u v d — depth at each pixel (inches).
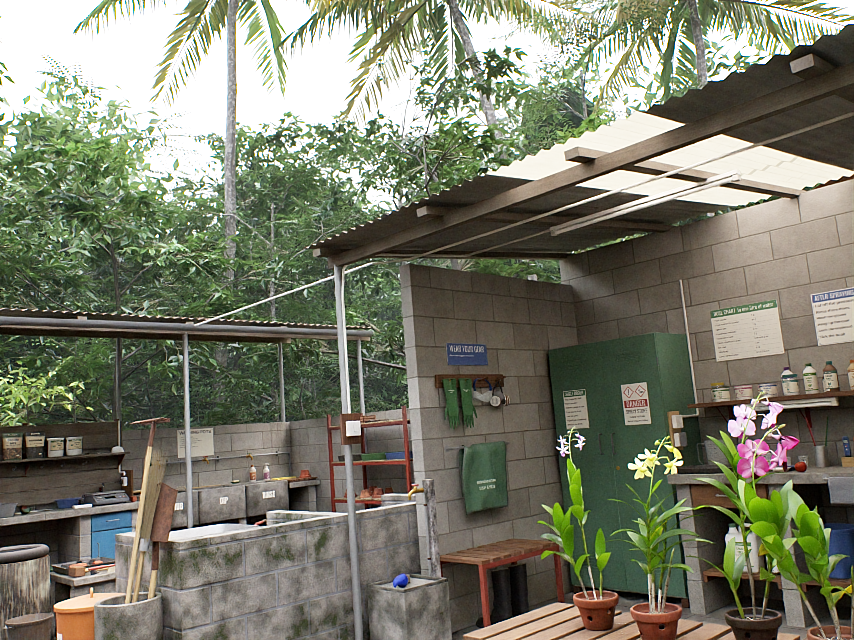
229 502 303.60
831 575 165.47
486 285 212.10
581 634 81.32
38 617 190.95
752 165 159.83
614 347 206.90
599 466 208.51
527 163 133.08
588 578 209.30
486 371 206.19
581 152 122.52
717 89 108.06
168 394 702.18
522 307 221.73
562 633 82.20
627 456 202.25
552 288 233.60
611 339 208.70
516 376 214.67
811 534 63.88
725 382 202.54
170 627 147.13
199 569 147.53
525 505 208.27
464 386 196.26
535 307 226.06
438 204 152.33
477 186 142.76
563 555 87.01
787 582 167.89
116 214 474.71
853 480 154.87
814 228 187.83
